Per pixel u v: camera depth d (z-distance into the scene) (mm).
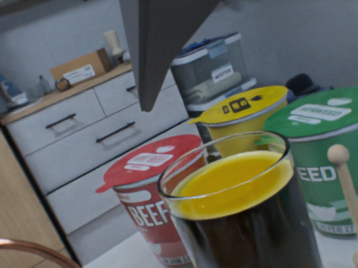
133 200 343
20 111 1578
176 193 213
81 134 1717
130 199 344
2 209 1446
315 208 327
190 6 59
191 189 212
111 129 1782
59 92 1762
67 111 1679
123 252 442
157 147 396
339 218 317
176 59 1899
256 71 2721
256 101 418
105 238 1812
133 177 339
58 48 2063
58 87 1766
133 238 464
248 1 2638
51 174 1668
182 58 1848
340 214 314
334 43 2353
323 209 320
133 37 75
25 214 1487
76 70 1752
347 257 308
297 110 344
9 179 1449
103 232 1805
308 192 321
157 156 369
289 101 2321
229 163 226
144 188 332
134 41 75
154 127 1887
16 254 1483
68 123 1685
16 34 1958
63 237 1923
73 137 1701
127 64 1827
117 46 2014
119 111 1794
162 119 1904
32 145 1621
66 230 1680
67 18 2072
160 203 338
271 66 2783
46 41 2031
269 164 205
